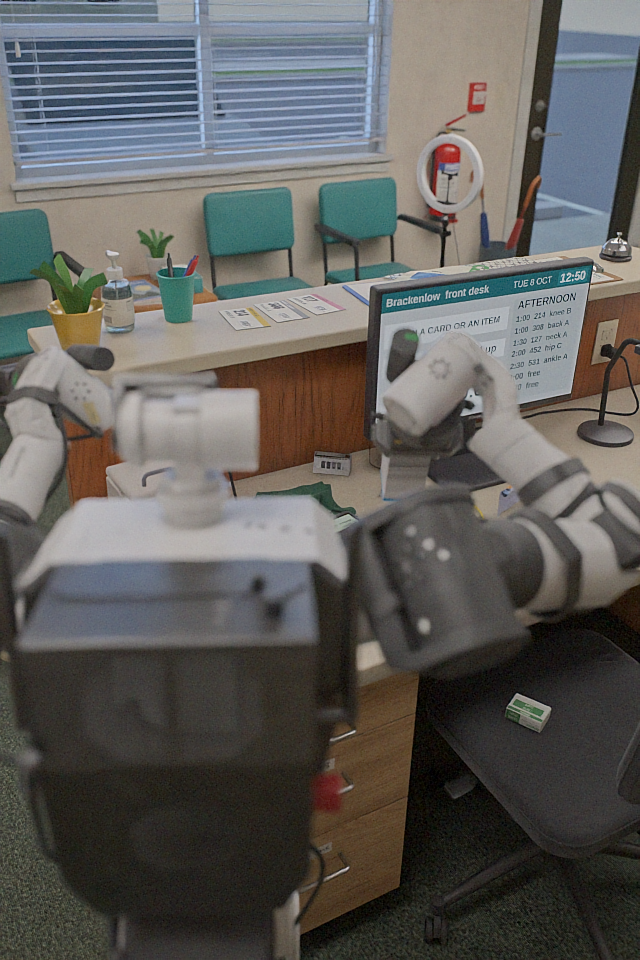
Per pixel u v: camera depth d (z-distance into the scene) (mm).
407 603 760
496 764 1628
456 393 1022
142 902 719
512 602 803
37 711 601
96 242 3934
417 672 746
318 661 730
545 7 4489
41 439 1110
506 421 998
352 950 1789
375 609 756
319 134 4255
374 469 1992
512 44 4492
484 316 1833
